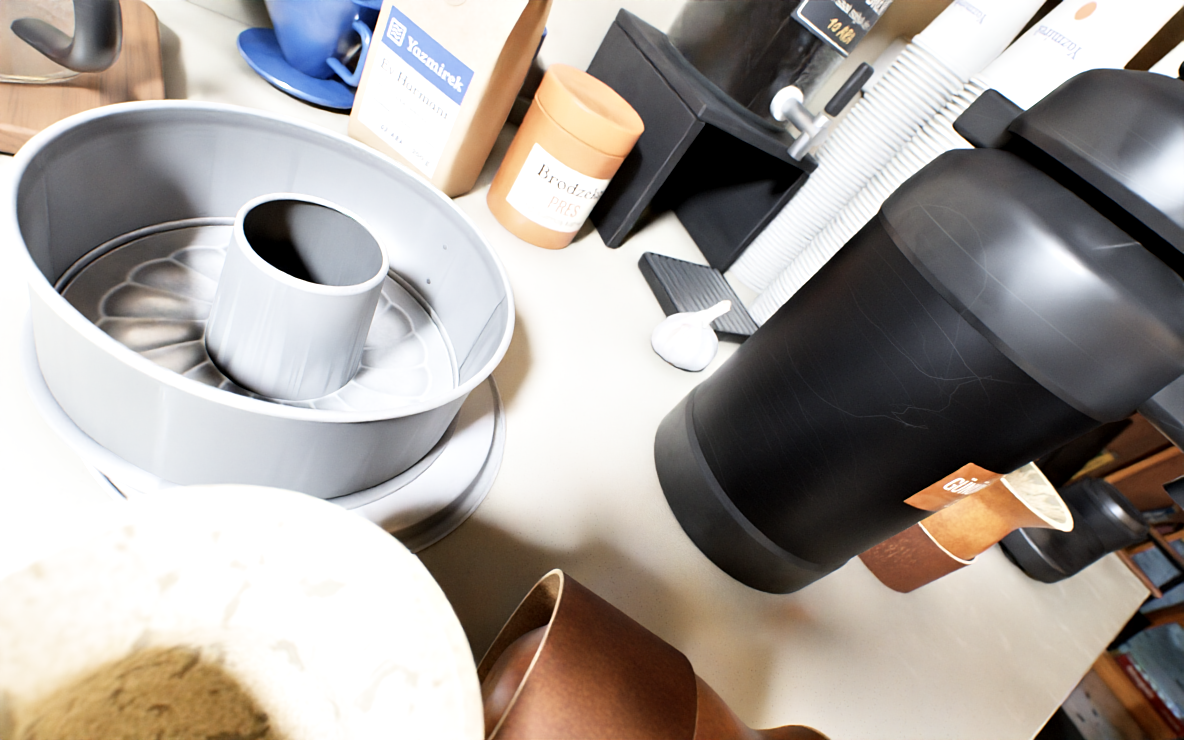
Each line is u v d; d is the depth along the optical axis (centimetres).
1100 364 23.1
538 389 38.7
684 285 58.2
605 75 58.9
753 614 35.7
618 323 49.6
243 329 24.0
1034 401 24.8
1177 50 52.3
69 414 21.1
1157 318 22.1
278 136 29.1
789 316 33.1
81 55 26.1
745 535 34.3
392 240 34.3
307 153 30.4
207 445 19.9
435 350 33.8
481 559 28.3
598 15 60.5
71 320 16.8
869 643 39.7
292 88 44.2
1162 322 22.1
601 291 51.6
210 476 21.2
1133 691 237.8
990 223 24.0
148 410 18.9
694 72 54.9
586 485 35.3
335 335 25.0
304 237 27.8
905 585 44.8
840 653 37.5
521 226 49.2
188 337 26.3
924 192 27.1
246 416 18.9
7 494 20.4
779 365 32.1
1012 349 23.9
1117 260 22.3
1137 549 237.1
